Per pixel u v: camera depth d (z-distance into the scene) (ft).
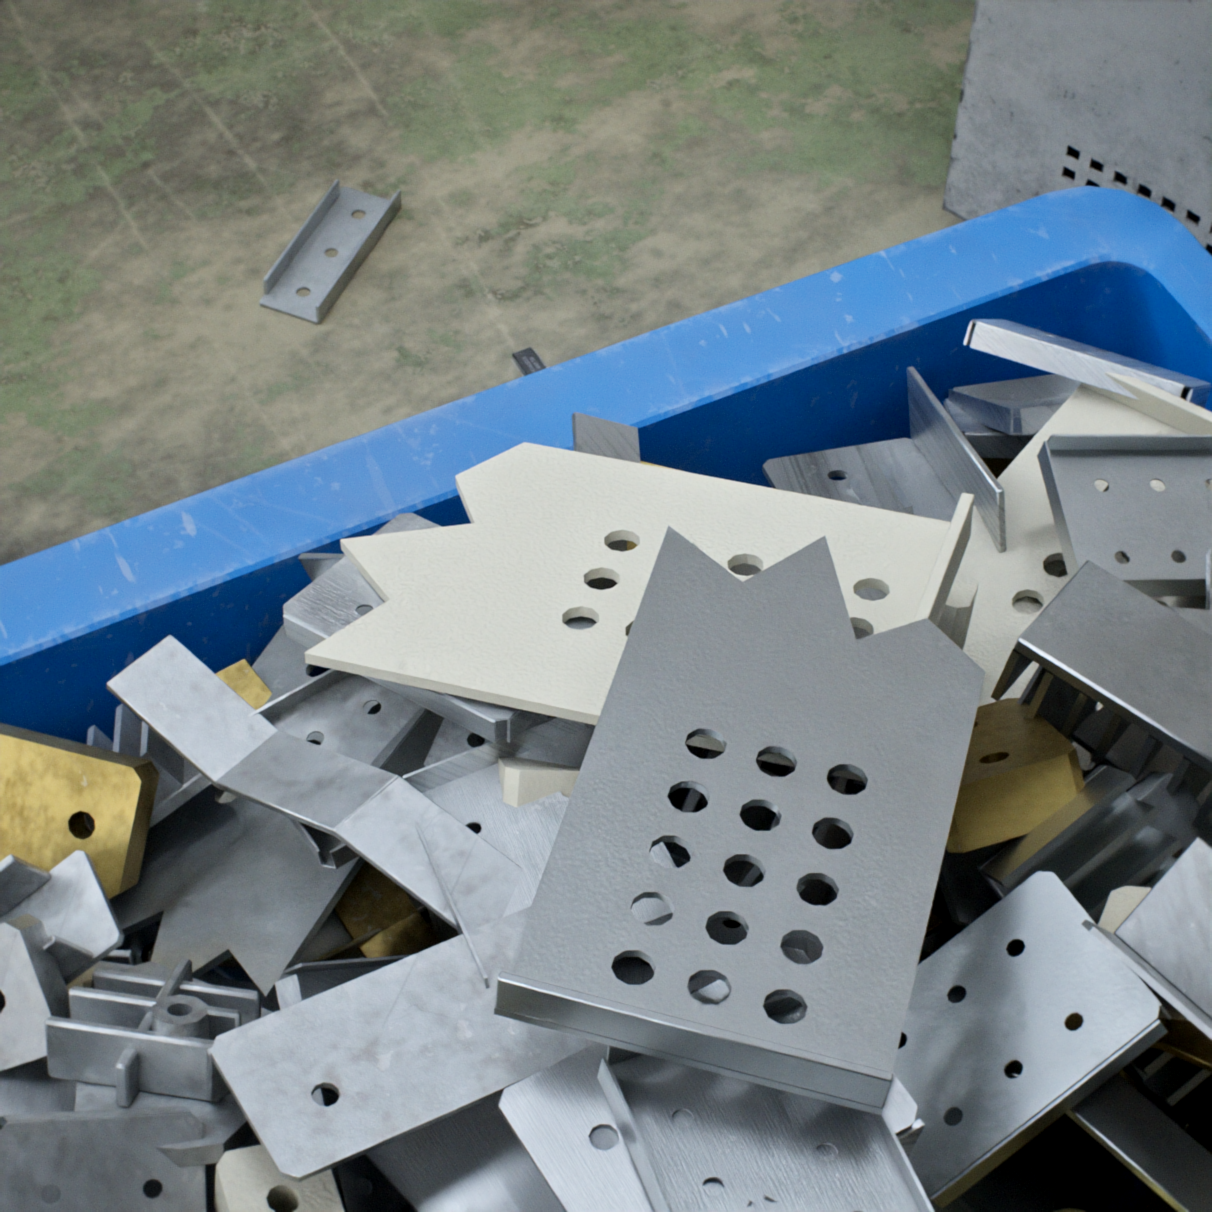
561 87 3.858
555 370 1.914
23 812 1.535
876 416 2.017
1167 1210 1.643
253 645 1.860
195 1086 1.365
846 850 1.315
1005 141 3.507
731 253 3.659
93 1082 1.376
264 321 3.556
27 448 3.409
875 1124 1.255
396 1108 1.313
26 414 3.445
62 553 1.799
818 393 1.959
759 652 1.399
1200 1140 1.674
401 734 1.529
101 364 3.501
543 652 1.463
